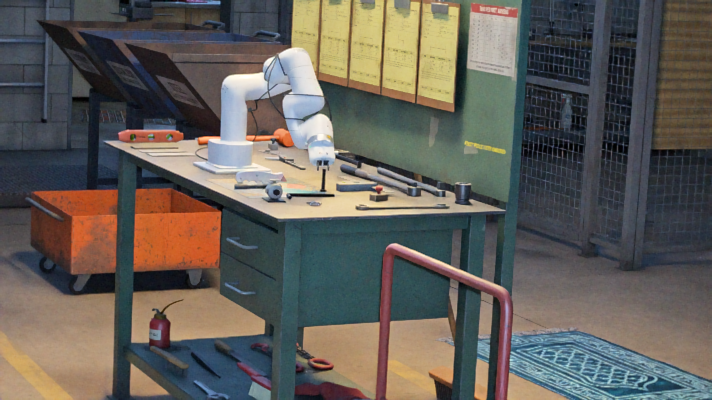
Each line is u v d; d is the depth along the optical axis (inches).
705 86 340.26
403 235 182.53
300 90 192.49
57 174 400.09
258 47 319.97
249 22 486.26
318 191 189.83
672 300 309.93
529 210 404.74
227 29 485.30
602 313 296.05
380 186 185.57
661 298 311.20
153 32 341.93
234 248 187.27
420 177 219.64
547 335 276.49
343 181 192.85
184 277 308.19
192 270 297.87
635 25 546.56
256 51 319.93
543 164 489.26
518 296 306.61
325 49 222.47
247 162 202.35
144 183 379.63
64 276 303.72
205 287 300.65
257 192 186.89
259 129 297.33
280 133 228.40
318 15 224.18
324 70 222.93
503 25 183.33
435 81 195.47
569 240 366.83
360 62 213.13
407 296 184.06
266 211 174.99
